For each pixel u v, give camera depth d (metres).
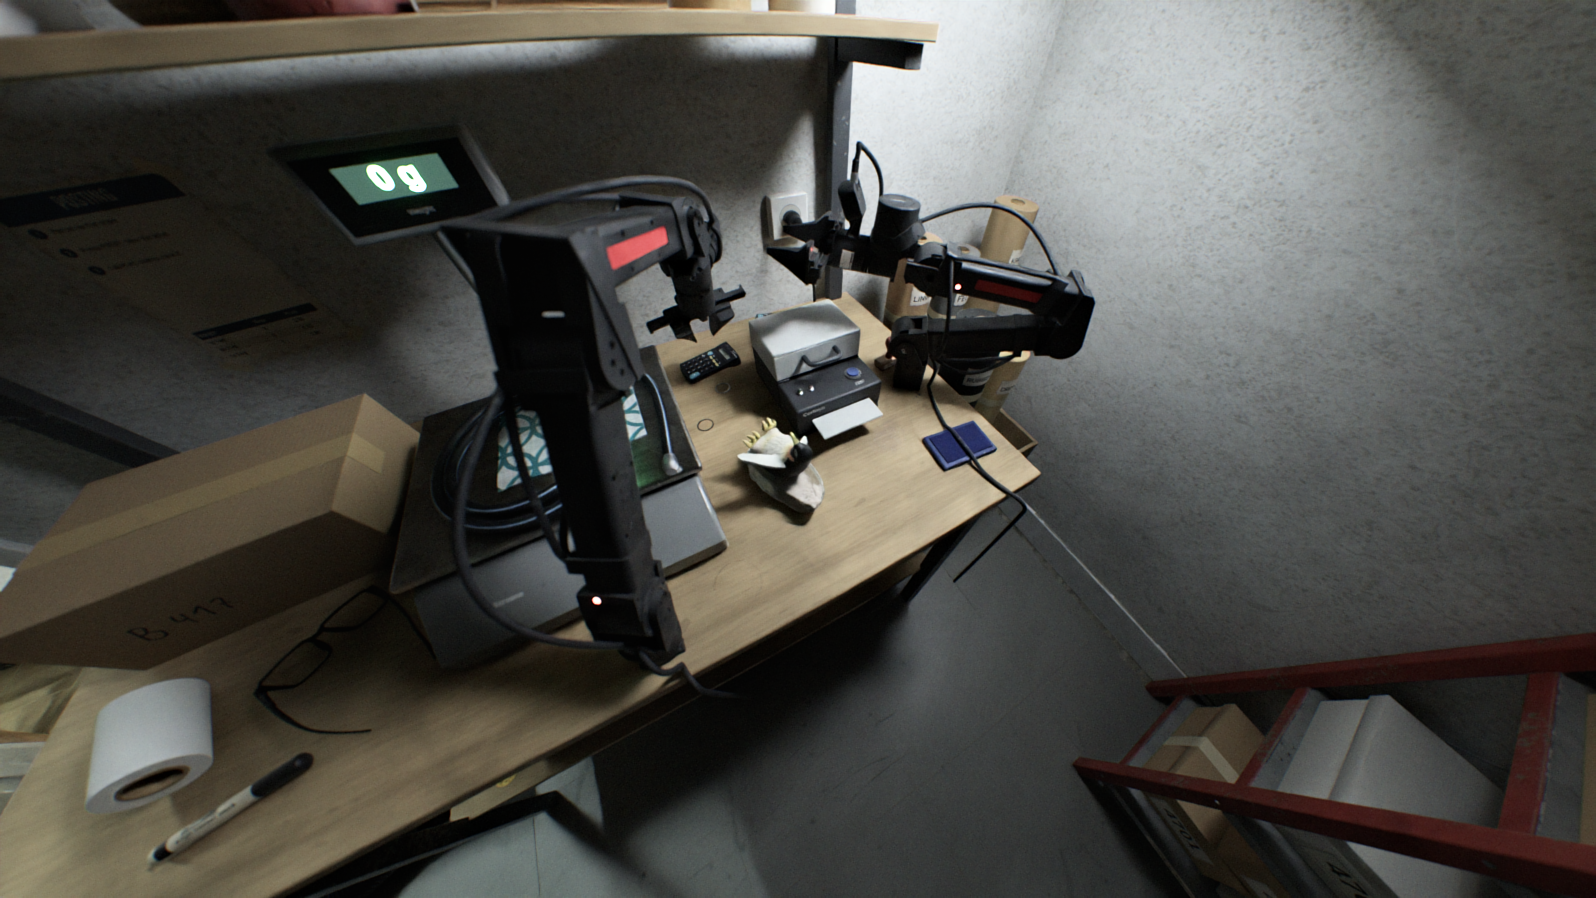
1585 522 0.408
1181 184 0.658
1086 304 0.506
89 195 0.322
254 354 0.474
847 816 0.935
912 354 0.646
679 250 0.405
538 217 0.549
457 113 0.427
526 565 0.412
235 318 0.441
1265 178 0.559
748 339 0.821
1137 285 0.798
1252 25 0.501
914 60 0.455
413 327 0.560
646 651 0.365
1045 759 1.018
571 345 0.242
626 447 0.314
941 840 0.906
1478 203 0.401
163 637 0.365
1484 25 0.354
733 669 0.887
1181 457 0.851
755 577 0.493
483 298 0.230
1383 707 0.596
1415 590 0.568
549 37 0.286
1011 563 1.406
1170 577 0.982
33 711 0.941
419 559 0.384
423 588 0.382
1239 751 0.824
